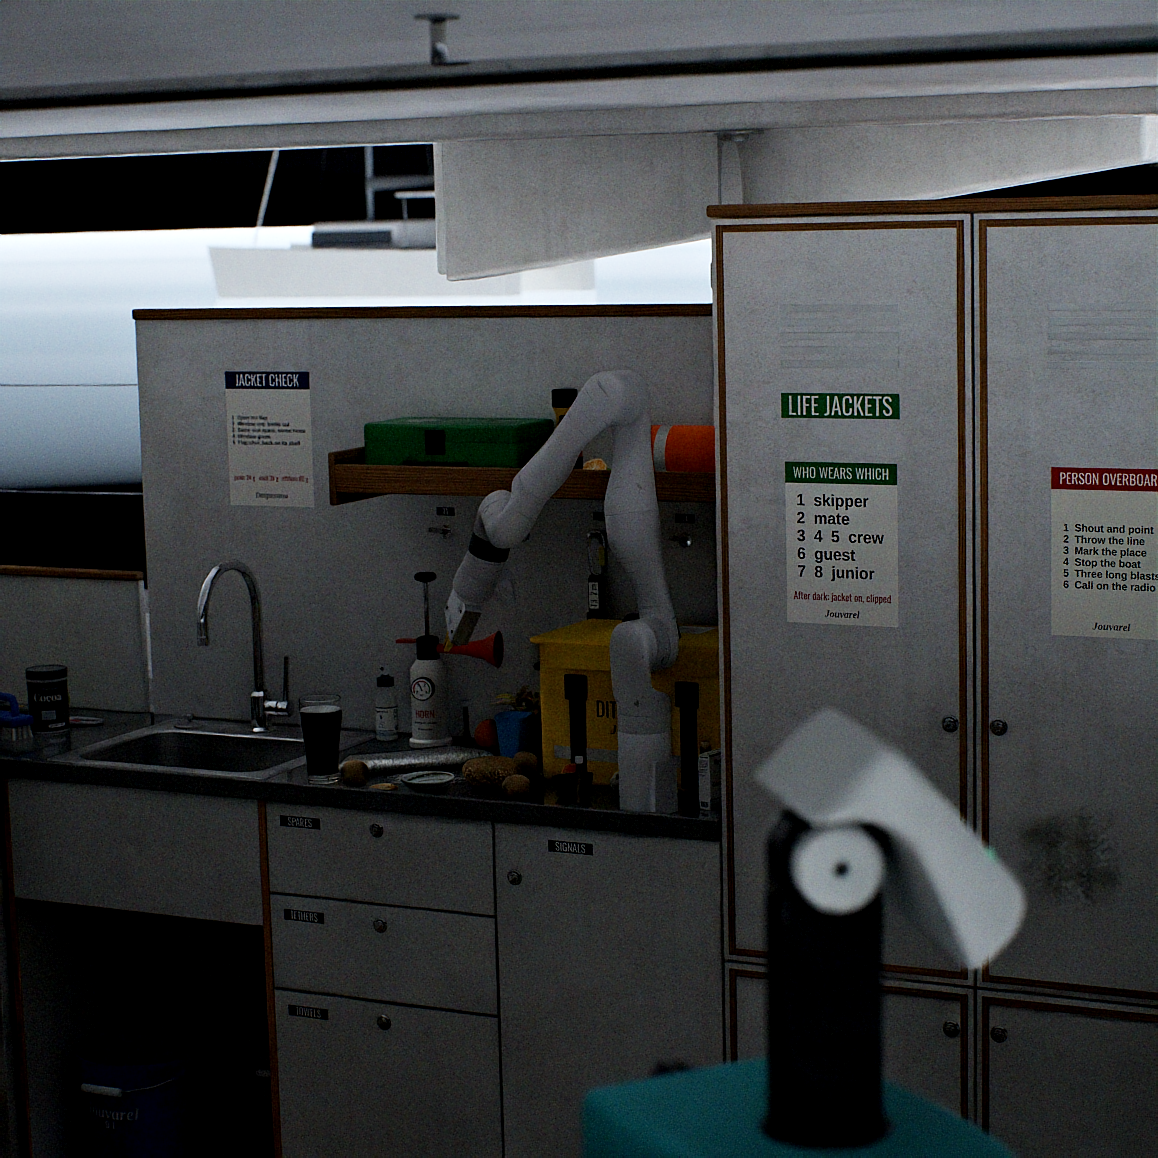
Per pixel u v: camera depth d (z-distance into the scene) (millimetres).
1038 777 4121
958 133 4765
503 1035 4621
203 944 5554
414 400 5130
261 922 4817
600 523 4989
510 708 5131
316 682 5321
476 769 4688
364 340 5161
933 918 1539
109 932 5347
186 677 5462
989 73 3843
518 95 4191
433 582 5168
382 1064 4743
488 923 4602
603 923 4501
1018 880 4159
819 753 1572
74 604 5564
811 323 4180
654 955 4466
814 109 4704
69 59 2955
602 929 4504
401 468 4883
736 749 4345
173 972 5557
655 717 4445
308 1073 4818
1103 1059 4138
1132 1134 4134
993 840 4168
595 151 5087
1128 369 3968
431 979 4671
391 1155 4762
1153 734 4030
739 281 4227
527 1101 4618
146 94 2602
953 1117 1609
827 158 4882
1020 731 4124
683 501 4641
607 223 5098
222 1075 5580
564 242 5144
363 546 5227
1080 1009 4140
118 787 4918
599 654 4668
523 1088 4618
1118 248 3949
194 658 5446
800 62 2298
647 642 4417
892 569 4180
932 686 4178
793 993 1564
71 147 5425
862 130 4844
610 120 4882
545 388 5000
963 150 4765
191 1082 5151
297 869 4765
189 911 4886
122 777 4895
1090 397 4000
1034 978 4170
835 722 1595
